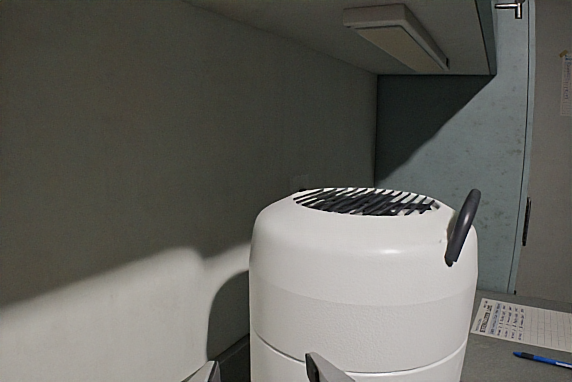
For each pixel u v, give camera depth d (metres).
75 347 0.375
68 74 0.345
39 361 0.338
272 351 0.342
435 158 1.101
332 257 0.298
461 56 0.760
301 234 0.318
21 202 0.318
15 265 0.316
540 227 1.700
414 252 0.292
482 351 0.761
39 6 0.308
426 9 0.465
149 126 0.442
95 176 0.386
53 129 0.339
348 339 0.299
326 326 0.303
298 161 0.767
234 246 0.610
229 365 0.591
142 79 0.425
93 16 0.358
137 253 0.444
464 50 0.698
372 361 0.299
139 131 0.430
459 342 0.328
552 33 1.551
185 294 0.521
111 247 0.411
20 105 0.308
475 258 0.335
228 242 0.596
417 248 0.294
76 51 0.348
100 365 0.404
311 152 0.812
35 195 0.330
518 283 1.779
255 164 0.639
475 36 0.581
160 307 0.482
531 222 1.718
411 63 0.733
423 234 0.304
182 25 0.466
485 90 1.007
